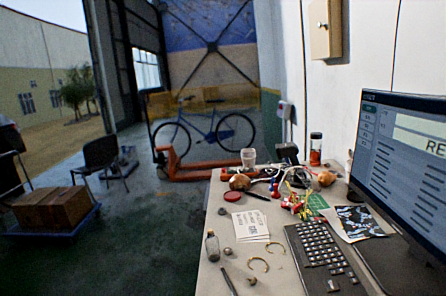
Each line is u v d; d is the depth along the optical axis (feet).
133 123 28.635
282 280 1.765
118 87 24.751
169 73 45.943
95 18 19.766
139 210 8.017
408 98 1.405
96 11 19.757
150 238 6.440
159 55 42.012
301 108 5.721
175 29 42.575
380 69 2.367
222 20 41.527
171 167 9.890
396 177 1.575
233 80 45.867
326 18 3.067
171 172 9.685
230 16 41.094
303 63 4.956
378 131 1.793
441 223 1.174
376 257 1.744
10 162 10.018
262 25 9.275
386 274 1.564
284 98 7.372
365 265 1.715
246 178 3.324
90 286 4.803
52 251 6.076
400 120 1.503
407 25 1.873
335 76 3.581
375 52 2.401
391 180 1.636
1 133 9.588
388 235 1.942
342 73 3.320
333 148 4.047
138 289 4.695
